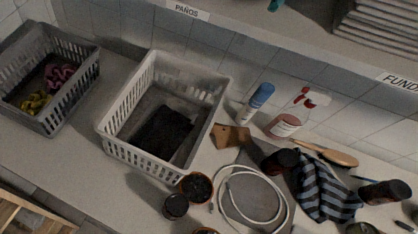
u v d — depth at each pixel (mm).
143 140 826
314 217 737
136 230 715
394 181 691
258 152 843
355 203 741
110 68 1012
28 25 965
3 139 845
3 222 698
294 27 409
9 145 835
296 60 717
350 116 783
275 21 415
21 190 1497
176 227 722
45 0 985
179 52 906
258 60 777
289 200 766
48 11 1027
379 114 731
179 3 437
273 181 794
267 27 407
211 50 831
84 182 780
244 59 798
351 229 708
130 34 950
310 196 742
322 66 695
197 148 657
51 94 936
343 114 789
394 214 756
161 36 885
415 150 772
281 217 741
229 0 440
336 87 726
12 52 829
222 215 741
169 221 729
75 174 792
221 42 787
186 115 882
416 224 737
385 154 839
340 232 726
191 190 728
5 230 967
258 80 840
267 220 736
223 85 788
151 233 712
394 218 750
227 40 771
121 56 1046
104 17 942
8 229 970
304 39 395
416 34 348
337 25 394
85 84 875
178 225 725
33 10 954
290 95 827
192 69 796
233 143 847
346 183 800
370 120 761
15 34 929
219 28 751
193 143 851
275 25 410
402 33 360
